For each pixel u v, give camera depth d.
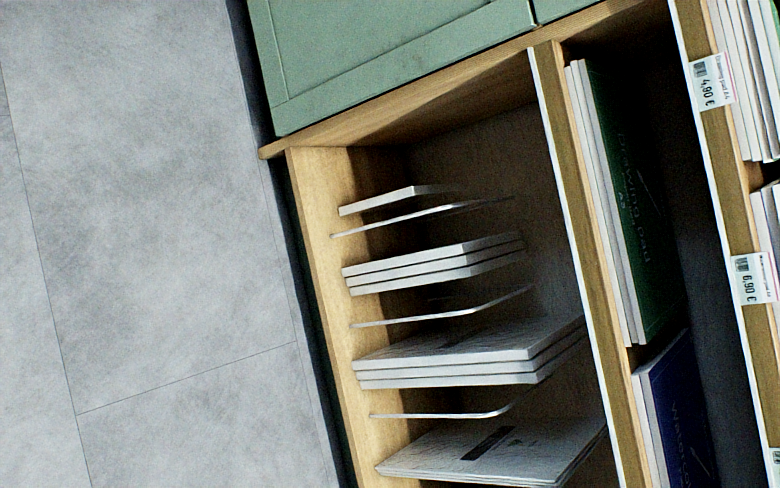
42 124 0.926
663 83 1.126
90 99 0.994
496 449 1.184
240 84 1.254
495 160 1.361
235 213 1.191
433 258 1.110
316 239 1.215
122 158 1.023
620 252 0.860
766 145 0.729
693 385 1.050
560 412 1.349
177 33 1.151
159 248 1.050
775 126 0.718
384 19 0.999
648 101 1.146
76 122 0.969
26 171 0.897
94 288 0.950
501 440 1.228
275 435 1.177
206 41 1.203
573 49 0.921
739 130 0.741
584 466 1.331
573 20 0.829
